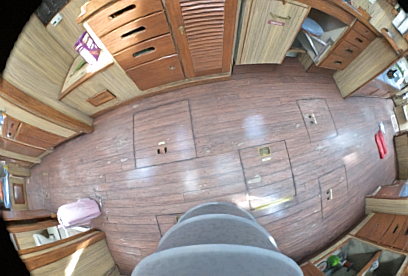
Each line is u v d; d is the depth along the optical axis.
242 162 0.880
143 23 0.376
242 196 0.837
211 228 0.425
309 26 0.562
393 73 0.533
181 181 0.850
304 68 1.050
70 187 0.791
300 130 0.931
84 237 0.537
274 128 0.929
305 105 0.976
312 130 0.934
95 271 0.421
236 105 0.957
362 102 1.033
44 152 0.752
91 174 0.833
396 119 1.046
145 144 0.893
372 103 1.051
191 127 0.921
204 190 0.842
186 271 0.193
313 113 0.965
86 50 0.398
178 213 0.812
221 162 0.878
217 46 0.644
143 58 0.580
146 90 0.885
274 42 0.633
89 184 0.816
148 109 0.948
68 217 0.446
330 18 0.476
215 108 0.950
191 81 0.927
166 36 0.494
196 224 0.482
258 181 0.857
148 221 0.787
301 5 0.353
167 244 0.358
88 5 0.141
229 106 0.955
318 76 1.054
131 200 0.812
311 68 0.980
